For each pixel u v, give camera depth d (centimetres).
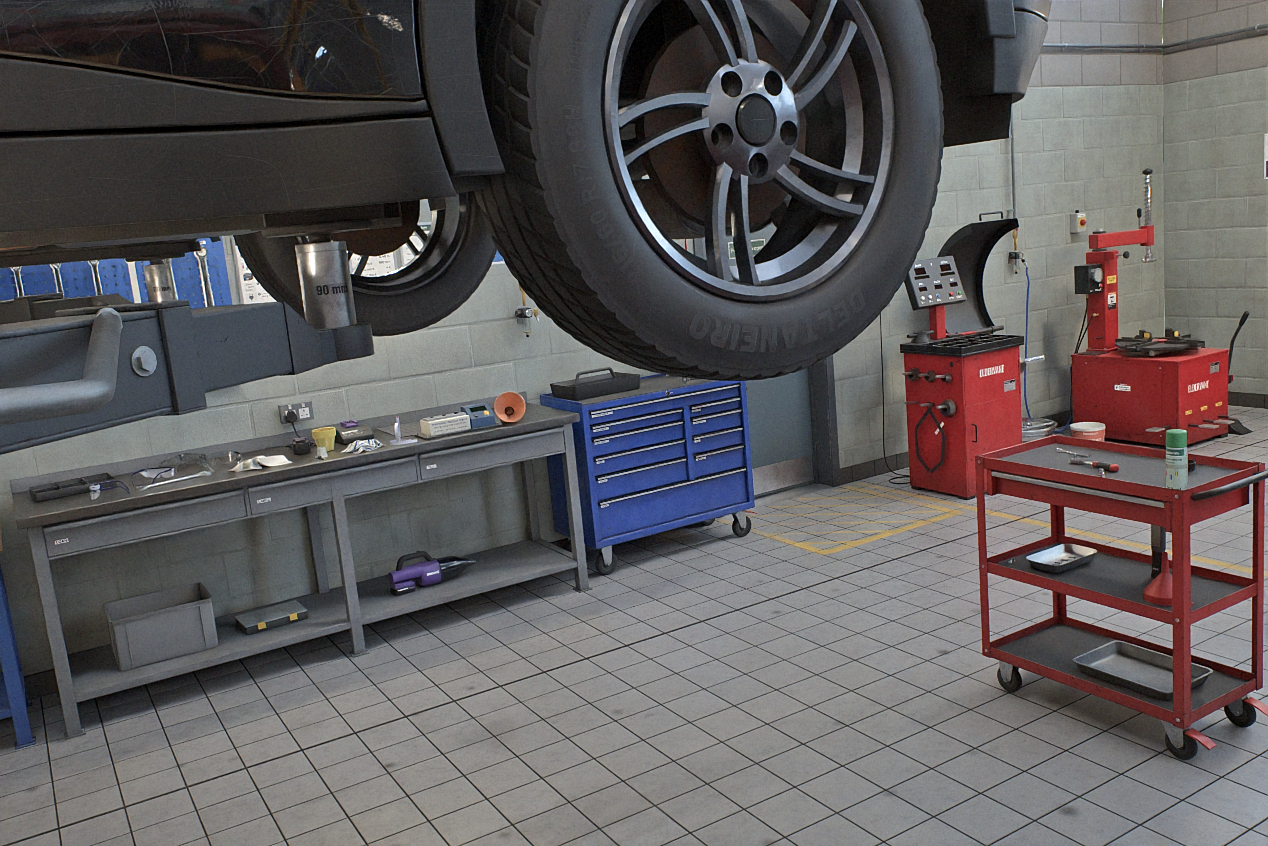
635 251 128.2
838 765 344.7
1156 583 335.8
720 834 312.2
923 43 149.5
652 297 130.1
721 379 141.4
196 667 441.6
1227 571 481.2
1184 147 820.9
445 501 552.3
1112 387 731.5
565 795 341.7
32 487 443.2
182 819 348.9
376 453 468.8
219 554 496.5
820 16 142.5
